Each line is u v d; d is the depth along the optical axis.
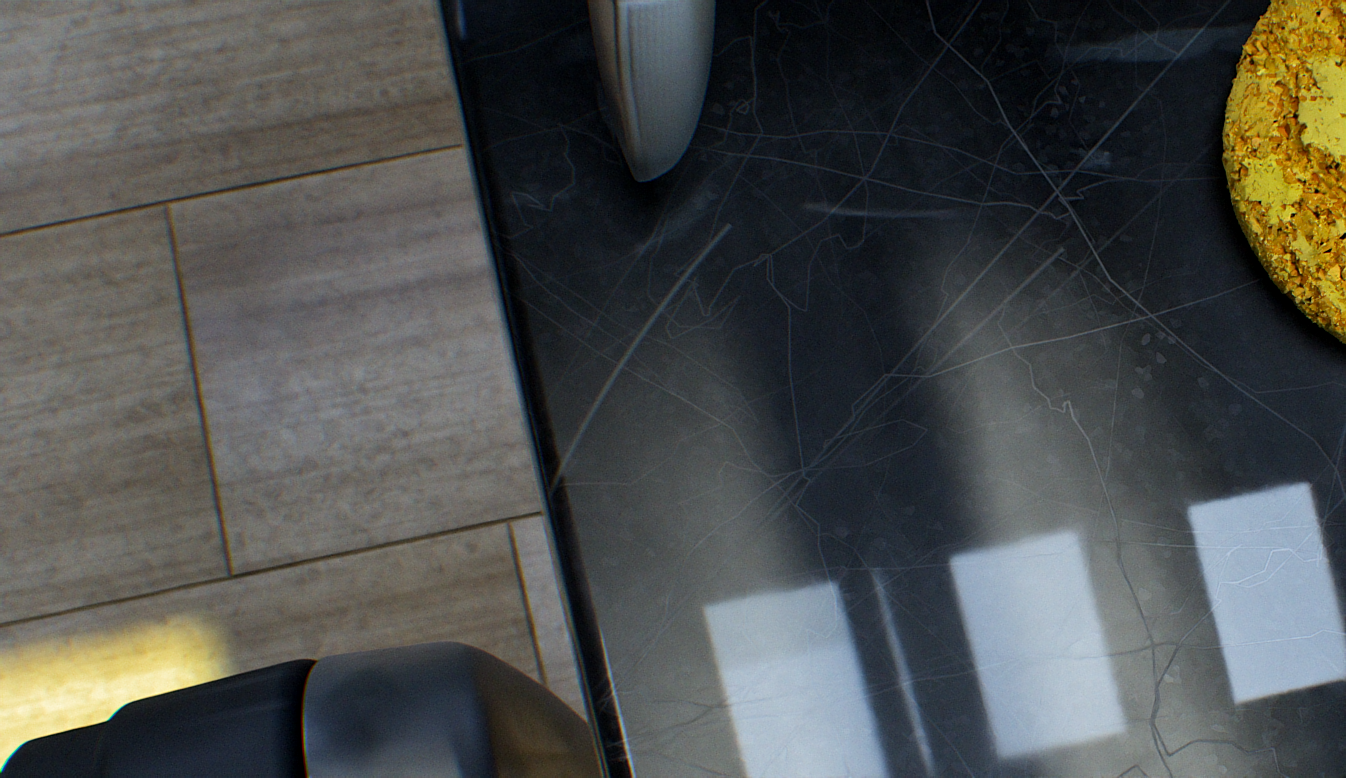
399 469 1.275
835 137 0.413
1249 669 0.395
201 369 1.275
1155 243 0.416
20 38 1.315
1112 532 0.399
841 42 0.418
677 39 0.379
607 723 0.378
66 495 1.244
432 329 1.301
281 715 0.530
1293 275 0.409
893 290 0.406
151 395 1.267
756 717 0.381
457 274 1.312
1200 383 0.409
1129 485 0.402
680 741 0.378
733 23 0.417
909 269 0.408
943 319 0.406
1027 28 0.424
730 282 0.402
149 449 1.258
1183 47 0.428
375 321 1.297
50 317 1.271
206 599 1.239
